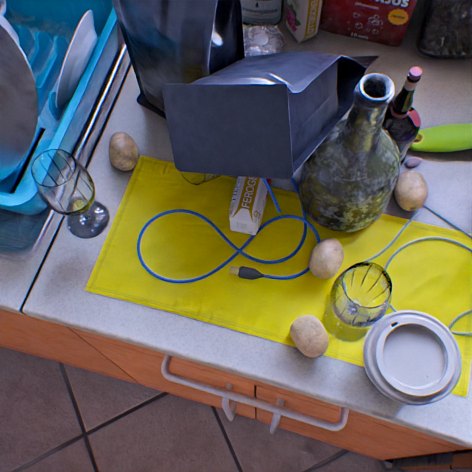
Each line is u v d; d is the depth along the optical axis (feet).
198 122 1.925
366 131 1.958
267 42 2.725
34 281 2.430
